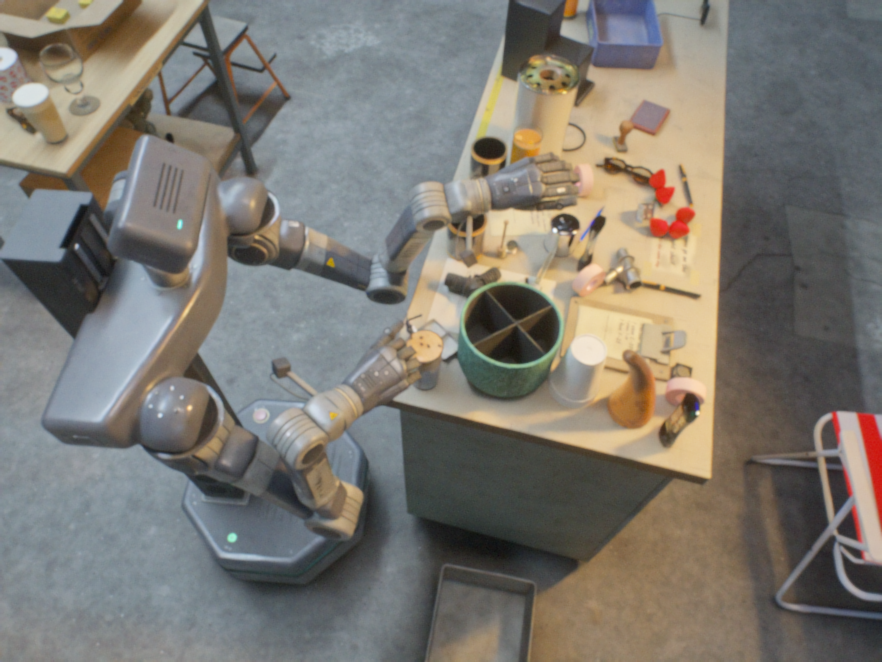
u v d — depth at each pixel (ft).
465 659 5.773
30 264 2.849
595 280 4.229
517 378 3.589
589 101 5.342
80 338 2.980
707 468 3.656
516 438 3.860
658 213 4.686
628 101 5.348
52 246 2.856
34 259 2.819
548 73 4.403
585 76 5.281
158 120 8.489
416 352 3.292
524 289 3.790
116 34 6.414
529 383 3.686
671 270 4.407
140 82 6.069
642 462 3.682
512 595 6.064
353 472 5.851
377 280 4.274
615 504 4.610
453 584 6.111
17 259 2.822
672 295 4.297
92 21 5.767
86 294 3.042
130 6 6.556
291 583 6.000
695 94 5.405
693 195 4.786
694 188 4.824
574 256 4.465
